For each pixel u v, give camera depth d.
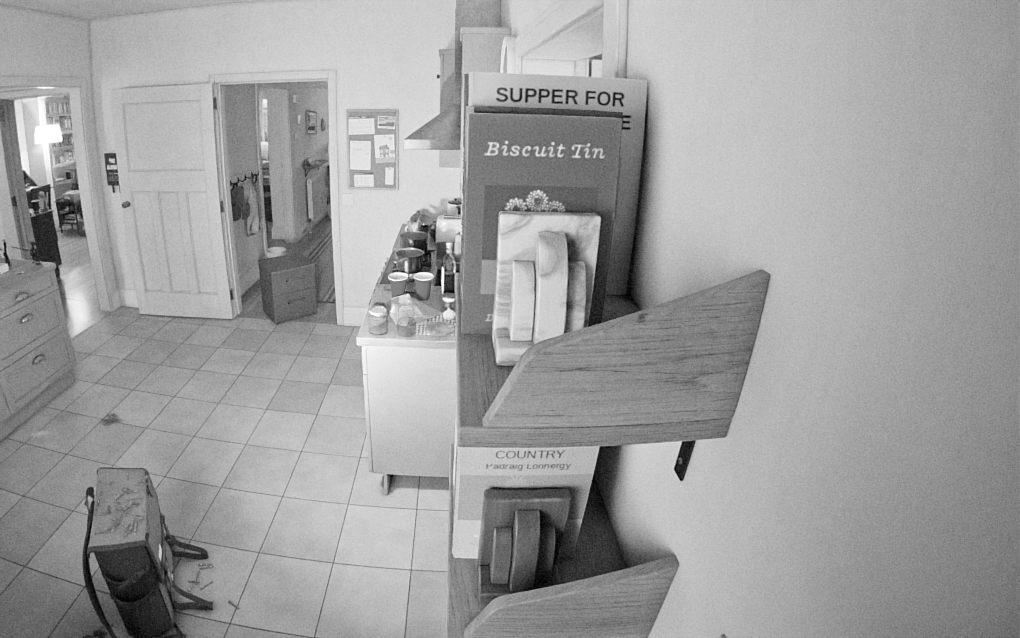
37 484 1.827
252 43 3.351
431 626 1.397
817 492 0.225
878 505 0.180
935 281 0.167
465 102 0.570
